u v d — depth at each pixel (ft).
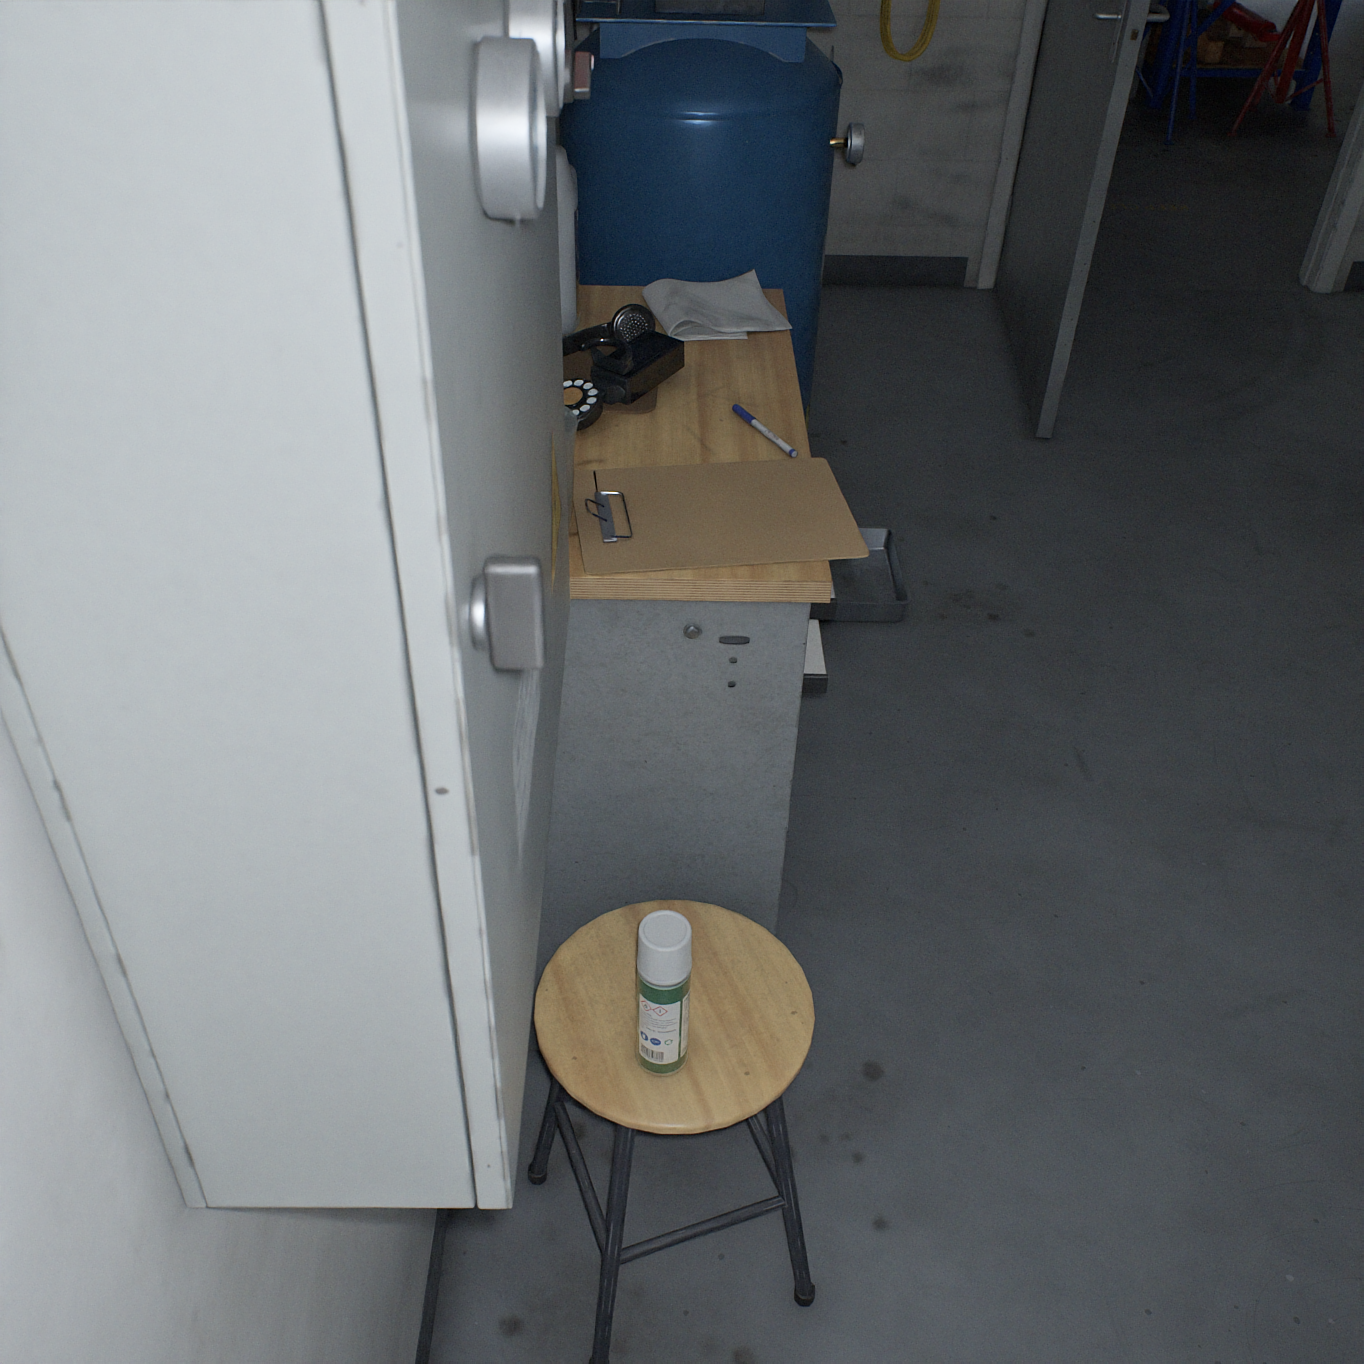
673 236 7.613
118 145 1.359
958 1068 6.769
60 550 1.659
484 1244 5.999
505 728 2.340
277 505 1.620
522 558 1.848
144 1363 2.403
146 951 2.130
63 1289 2.061
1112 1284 5.926
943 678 9.228
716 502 5.344
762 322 6.661
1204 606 9.962
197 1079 2.341
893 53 12.809
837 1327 5.748
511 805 2.463
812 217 7.895
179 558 1.667
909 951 7.348
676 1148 6.385
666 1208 6.148
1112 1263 6.000
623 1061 4.816
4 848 1.842
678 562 5.005
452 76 1.645
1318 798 8.375
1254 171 17.649
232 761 1.879
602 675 5.262
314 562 1.672
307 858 2.001
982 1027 6.967
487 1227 6.060
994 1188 6.265
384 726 1.840
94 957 2.140
